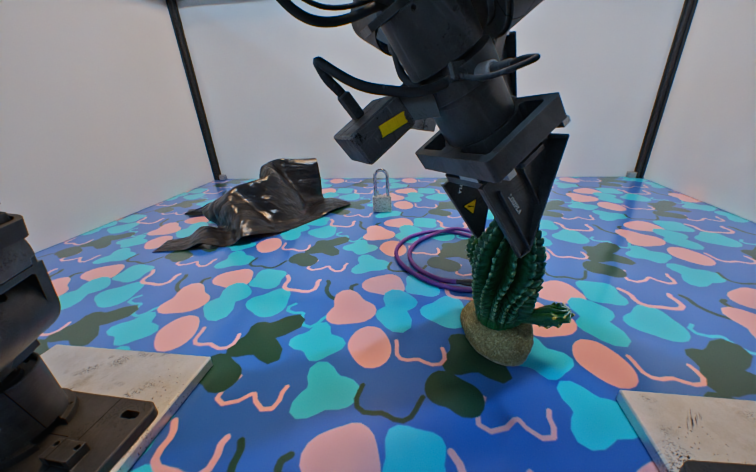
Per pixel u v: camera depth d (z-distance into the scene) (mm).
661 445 230
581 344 340
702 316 373
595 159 942
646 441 239
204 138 1059
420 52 196
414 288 450
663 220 637
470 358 328
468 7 189
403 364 325
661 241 553
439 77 207
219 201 654
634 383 293
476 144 226
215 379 317
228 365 333
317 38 906
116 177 769
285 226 676
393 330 372
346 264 522
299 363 331
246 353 347
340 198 862
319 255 556
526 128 202
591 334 353
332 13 875
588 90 870
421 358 331
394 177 1048
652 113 867
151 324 400
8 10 567
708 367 306
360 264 520
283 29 908
